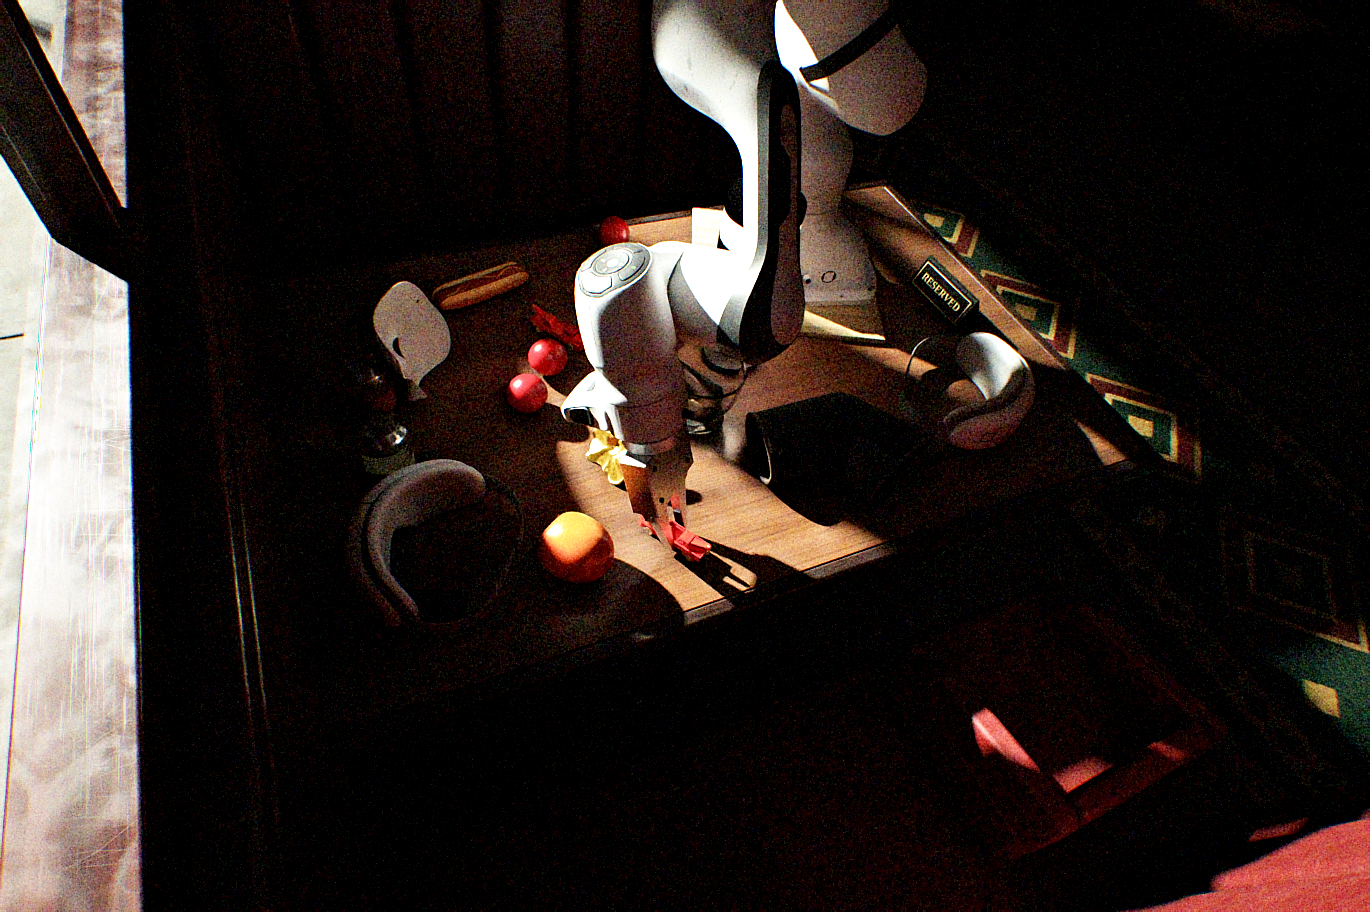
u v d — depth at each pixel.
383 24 1.358
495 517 0.915
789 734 1.091
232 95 1.341
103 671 0.413
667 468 0.821
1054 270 2.681
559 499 0.941
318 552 0.860
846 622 1.730
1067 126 3.402
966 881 0.996
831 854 0.999
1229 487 2.119
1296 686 1.750
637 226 1.311
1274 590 1.914
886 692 1.135
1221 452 2.202
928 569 1.844
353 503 0.905
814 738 1.092
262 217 1.502
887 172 2.971
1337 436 2.309
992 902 0.984
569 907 0.929
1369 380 2.498
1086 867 1.024
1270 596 1.901
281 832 0.452
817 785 1.051
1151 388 2.344
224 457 0.569
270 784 0.455
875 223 1.398
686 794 1.025
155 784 0.395
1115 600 1.848
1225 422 2.284
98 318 0.572
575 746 1.494
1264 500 2.103
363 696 0.767
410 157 1.537
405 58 1.438
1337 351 2.578
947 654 1.097
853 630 1.719
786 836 1.006
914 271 1.318
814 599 1.757
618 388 0.726
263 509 0.703
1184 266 2.799
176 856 0.397
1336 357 2.556
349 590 0.836
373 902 0.719
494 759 1.462
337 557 0.859
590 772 1.034
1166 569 1.917
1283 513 2.080
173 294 0.664
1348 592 1.936
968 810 1.027
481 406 1.021
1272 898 0.690
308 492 0.908
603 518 0.931
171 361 0.616
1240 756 1.634
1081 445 1.100
